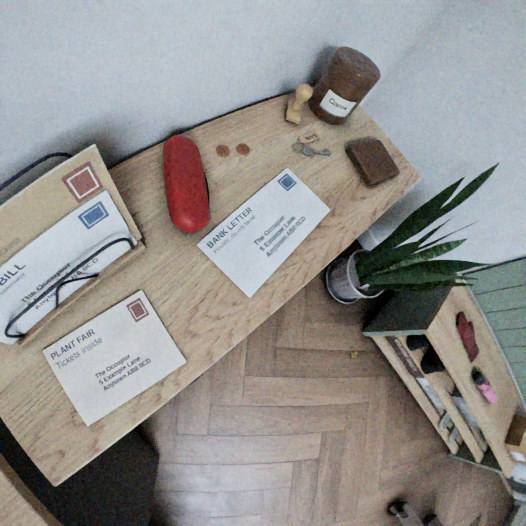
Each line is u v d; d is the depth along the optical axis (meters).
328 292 1.350
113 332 0.307
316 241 0.433
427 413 1.284
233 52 0.334
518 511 1.324
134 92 0.289
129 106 0.305
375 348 1.354
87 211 0.235
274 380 1.156
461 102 0.679
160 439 0.949
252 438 1.059
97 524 0.364
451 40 0.572
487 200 0.800
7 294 0.209
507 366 1.070
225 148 0.425
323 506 1.051
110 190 0.244
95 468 0.518
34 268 0.222
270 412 1.112
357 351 1.315
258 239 0.399
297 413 1.145
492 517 1.329
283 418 1.121
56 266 0.246
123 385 0.295
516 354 0.979
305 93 0.428
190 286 0.355
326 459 1.123
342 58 0.392
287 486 1.037
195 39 0.272
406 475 1.217
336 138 0.514
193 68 0.318
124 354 0.305
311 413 1.164
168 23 0.228
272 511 0.983
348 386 1.253
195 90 0.363
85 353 0.290
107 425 0.277
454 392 1.133
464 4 0.469
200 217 0.342
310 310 1.295
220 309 0.359
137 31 0.213
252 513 0.958
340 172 0.491
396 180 0.539
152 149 0.387
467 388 0.923
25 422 0.242
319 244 0.433
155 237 0.357
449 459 1.330
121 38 0.209
